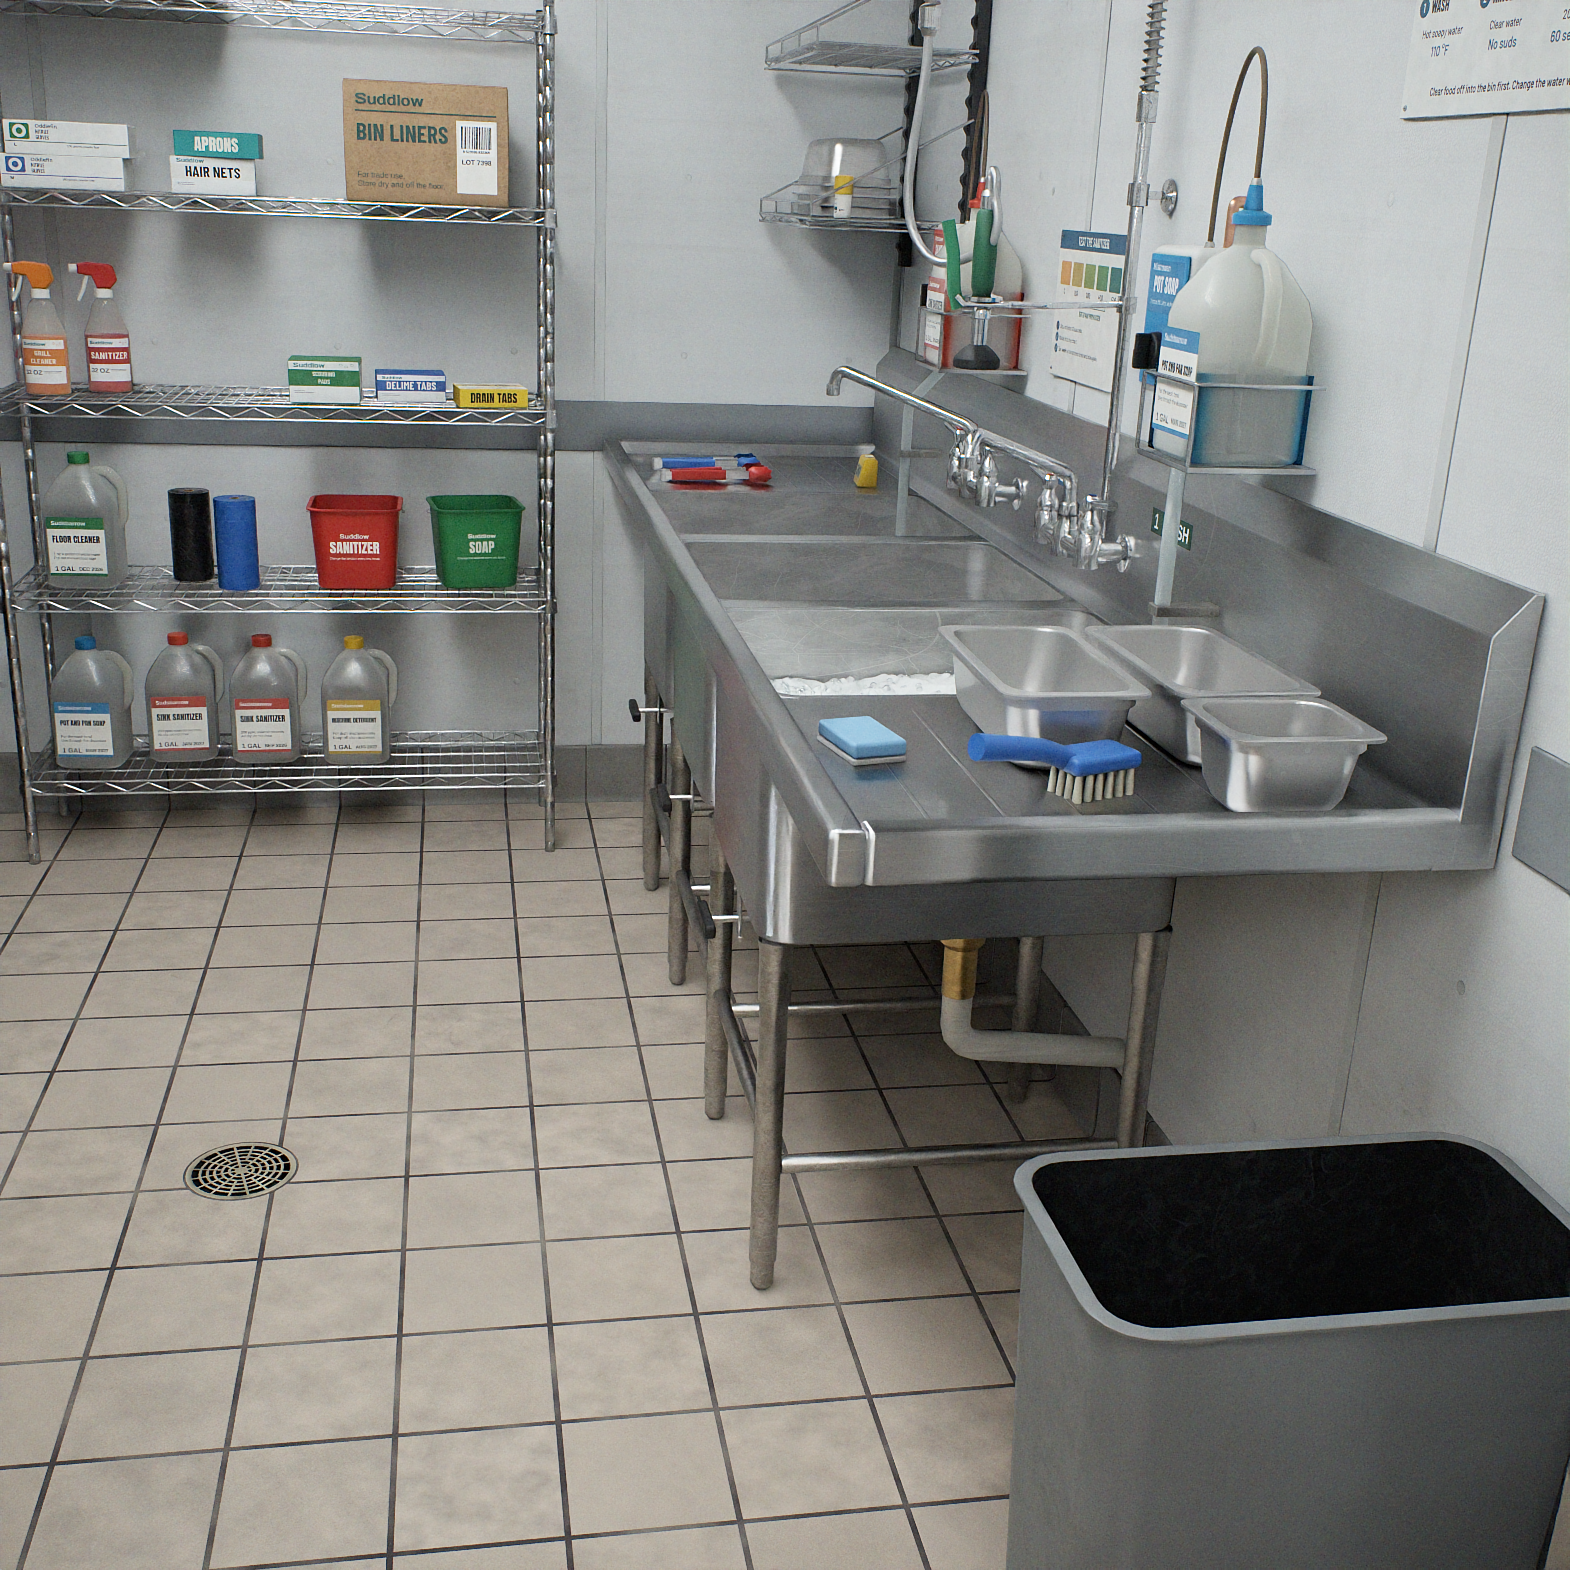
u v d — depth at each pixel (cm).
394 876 398.6
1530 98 174.5
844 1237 268.4
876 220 355.2
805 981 354.8
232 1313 244.3
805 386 428.5
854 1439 225.0
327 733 407.0
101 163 359.9
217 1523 206.4
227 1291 249.0
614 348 417.6
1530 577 176.9
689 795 310.3
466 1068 314.2
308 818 431.9
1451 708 181.8
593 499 428.3
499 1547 204.6
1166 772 200.4
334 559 392.8
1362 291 208.6
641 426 424.1
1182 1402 150.7
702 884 345.7
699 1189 279.5
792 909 234.0
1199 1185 176.9
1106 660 208.0
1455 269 189.2
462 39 387.2
